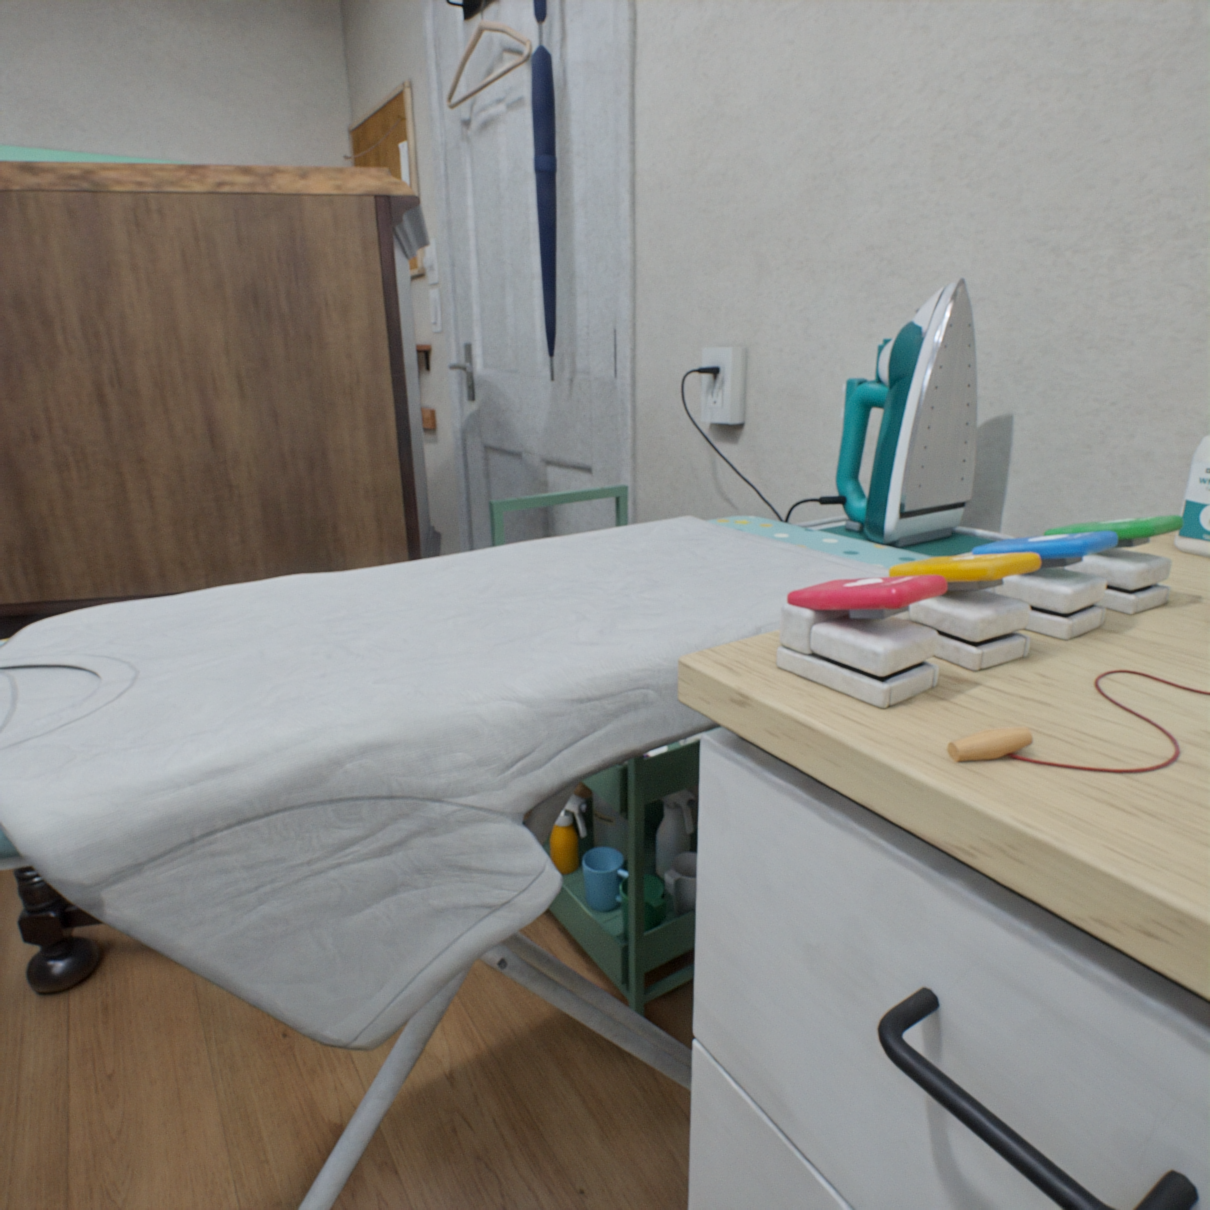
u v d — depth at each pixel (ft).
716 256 4.172
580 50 4.899
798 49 3.509
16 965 4.772
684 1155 3.582
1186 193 2.421
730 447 4.348
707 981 1.601
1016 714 1.171
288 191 3.552
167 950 1.292
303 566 4.068
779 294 3.856
